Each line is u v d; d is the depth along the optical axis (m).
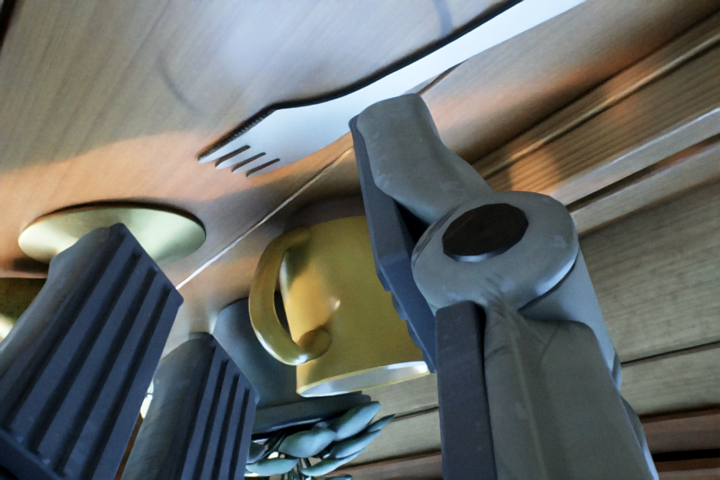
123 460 0.267
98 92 0.207
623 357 0.454
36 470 0.074
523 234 0.053
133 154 0.247
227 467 0.109
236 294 0.458
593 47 0.236
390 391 0.645
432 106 0.254
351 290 0.297
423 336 0.067
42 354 0.080
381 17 0.197
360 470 0.648
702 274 0.418
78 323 0.088
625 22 0.226
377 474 0.627
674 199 0.437
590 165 0.260
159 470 0.097
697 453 0.400
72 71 0.196
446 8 0.197
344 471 0.669
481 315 0.052
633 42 0.239
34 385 0.077
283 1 0.183
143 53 0.193
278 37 0.197
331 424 0.420
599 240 0.476
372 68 0.221
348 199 0.320
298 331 0.309
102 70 0.198
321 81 0.223
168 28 0.185
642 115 0.246
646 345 0.442
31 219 0.285
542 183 0.278
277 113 0.232
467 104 0.258
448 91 0.245
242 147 0.257
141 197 0.283
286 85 0.221
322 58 0.211
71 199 0.274
